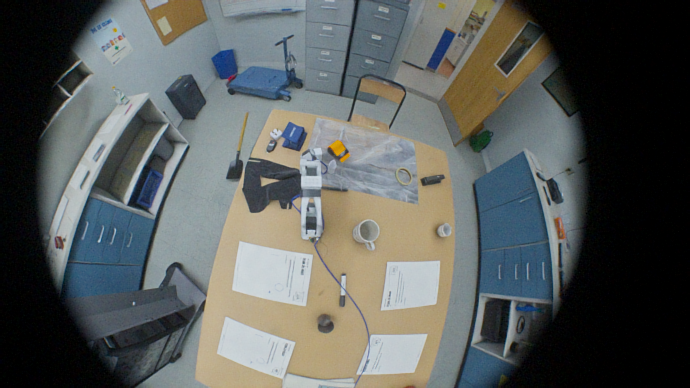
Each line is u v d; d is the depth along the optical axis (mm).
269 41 1931
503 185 1049
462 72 1457
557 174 590
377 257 600
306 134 805
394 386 340
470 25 2254
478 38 1024
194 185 1496
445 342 880
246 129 1783
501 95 915
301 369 400
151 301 667
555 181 564
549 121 656
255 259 585
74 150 533
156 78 1206
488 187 1267
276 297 530
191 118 1839
